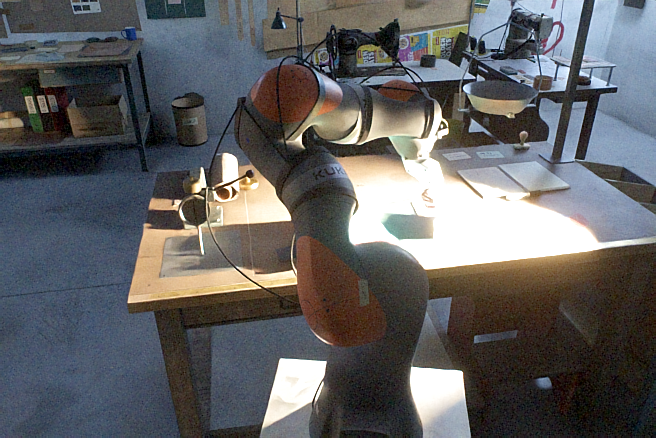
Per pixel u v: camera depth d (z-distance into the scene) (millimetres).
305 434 1138
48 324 2649
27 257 3179
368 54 4853
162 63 4591
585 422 2088
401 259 934
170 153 4560
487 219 1767
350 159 2216
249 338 2191
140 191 3931
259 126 1048
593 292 2410
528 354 2078
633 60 4914
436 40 4901
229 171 1964
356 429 965
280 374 1288
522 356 2069
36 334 2586
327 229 942
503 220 1760
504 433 2061
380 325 899
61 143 4082
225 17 4448
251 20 4486
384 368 995
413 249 1612
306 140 4226
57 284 2939
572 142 4668
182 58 4600
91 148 4080
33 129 4290
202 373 2080
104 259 3150
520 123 3701
